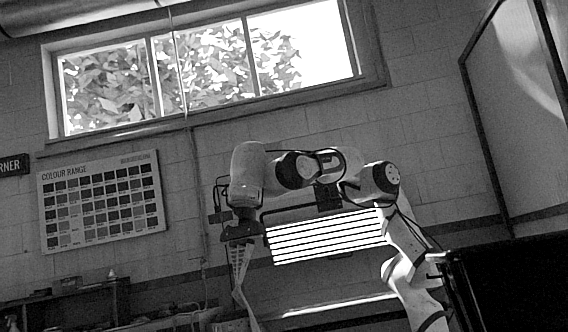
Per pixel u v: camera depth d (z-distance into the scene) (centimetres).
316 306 250.6
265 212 326.8
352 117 351.8
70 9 358.6
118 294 327.2
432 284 148.4
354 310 235.7
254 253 340.0
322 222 314.3
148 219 348.8
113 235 349.2
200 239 346.1
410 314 152.8
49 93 387.2
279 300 331.9
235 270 115.4
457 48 353.6
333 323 243.9
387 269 159.8
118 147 366.5
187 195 353.5
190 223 349.2
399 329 320.3
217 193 349.8
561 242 83.7
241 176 120.1
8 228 363.0
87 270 350.5
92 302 345.8
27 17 360.3
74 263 352.5
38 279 353.0
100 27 388.0
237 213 117.5
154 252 347.8
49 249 352.2
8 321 332.7
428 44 356.5
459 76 349.3
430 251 148.6
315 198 342.3
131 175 356.7
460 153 338.5
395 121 347.8
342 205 339.2
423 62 354.2
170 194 355.1
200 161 357.6
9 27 363.8
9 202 366.9
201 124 359.0
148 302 341.3
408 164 340.7
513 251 84.3
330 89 358.1
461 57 342.4
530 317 83.8
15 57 390.4
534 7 226.3
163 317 307.9
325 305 247.3
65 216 355.8
